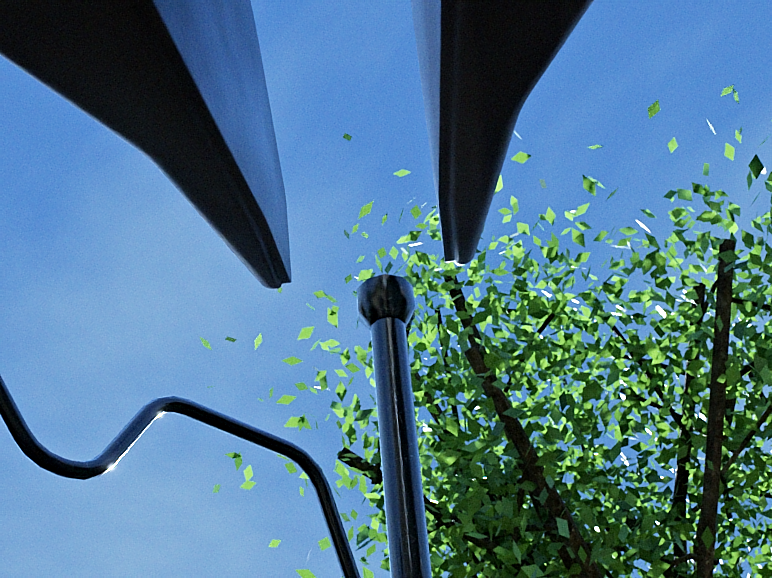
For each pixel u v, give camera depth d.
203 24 0.094
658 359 7.108
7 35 0.079
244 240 0.110
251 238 0.109
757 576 9.392
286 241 0.121
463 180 0.104
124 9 0.078
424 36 0.103
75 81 0.085
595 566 7.191
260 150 0.110
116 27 0.080
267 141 0.116
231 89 0.101
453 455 6.755
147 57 0.083
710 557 6.945
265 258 0.113
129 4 0.078
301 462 0.633
